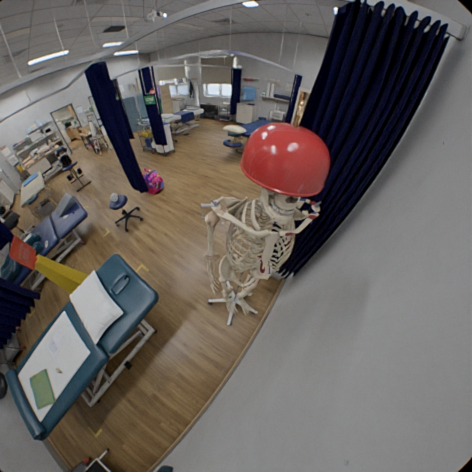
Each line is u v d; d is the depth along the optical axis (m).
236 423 0.446
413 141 0.305
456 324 0.081
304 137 0.245
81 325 0.860
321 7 0.986
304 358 0.436
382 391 0.130
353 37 0.200
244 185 3.037
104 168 3.605
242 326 1.580
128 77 4.852
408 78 0.200
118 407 0.924
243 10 1.564
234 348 1.438
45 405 0.396
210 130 5.122
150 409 0.978
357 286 0.403
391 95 0.263
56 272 0.984
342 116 0.419
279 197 0.332
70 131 5.772
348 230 0.697
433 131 0.206
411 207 0.277
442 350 0.083
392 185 0.405
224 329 1.557
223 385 1.136
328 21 1.355
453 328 0.083
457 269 0.111
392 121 0.310
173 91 6.265
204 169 3.371
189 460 0.394
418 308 0.161
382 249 0.357
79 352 0.734
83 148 4.999
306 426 0.199
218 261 2.051
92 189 3.015
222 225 2.411
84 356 0.727
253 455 0.219
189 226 2.383
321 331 0.456
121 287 1.089
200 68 4.627
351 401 0.167
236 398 0.682
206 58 4.137
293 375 0.417
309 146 0.241
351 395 0.178
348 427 0.127
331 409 0.189
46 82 2.330
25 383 0.432
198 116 6.620
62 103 3.333
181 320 1.591
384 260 0.327
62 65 0.494
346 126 0.433
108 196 2.831
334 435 0.133
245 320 1.620
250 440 0.288
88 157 4.257
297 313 0.799
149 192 2.799
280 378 0.475
